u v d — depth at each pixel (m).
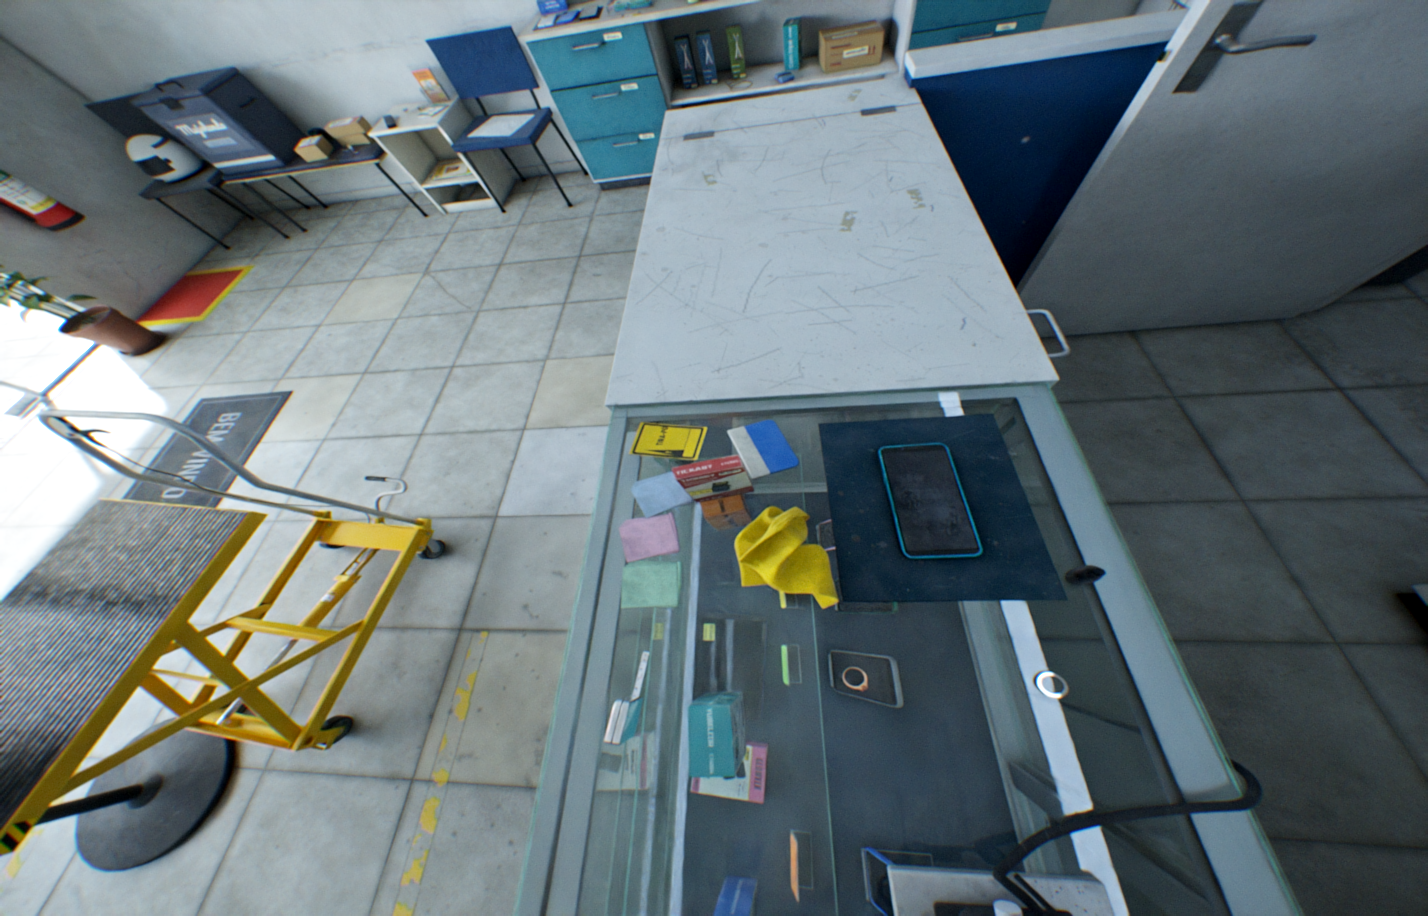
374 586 1.529
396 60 2.398
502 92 2.423
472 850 1.102
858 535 0.484
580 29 1.970
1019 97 1.046
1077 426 1.487
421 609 1.460
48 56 2.398
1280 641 1.104
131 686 0.848
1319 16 0.790
